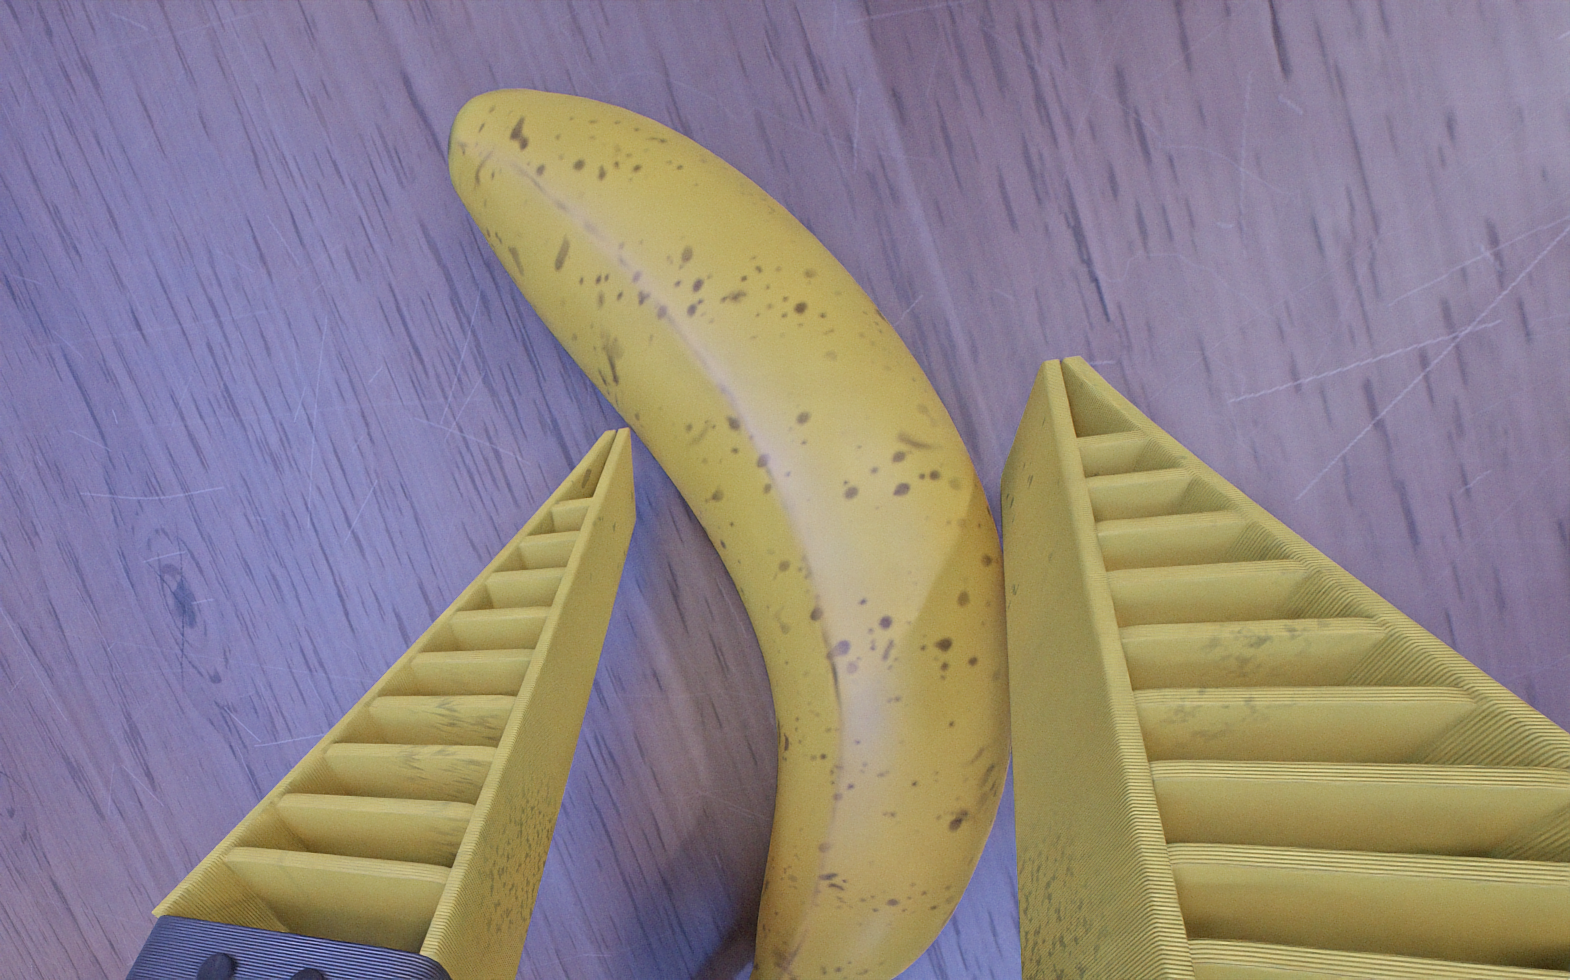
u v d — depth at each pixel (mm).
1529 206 92
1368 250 97
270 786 188
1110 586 71
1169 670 68
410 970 69
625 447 115
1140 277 106
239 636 179
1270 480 107
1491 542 101
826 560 103
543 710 91
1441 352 98
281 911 95
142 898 217
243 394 161
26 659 207
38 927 238
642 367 108
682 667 144
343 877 80
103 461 179
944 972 141
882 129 112
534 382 139
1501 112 91
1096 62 102
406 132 135
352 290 147
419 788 92
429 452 150
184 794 200
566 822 161
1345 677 64
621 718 151
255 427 162
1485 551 101
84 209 163
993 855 133
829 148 114
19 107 162
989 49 105
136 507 180
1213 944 51
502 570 106
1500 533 100
